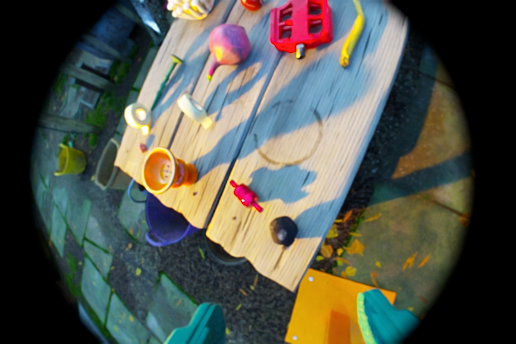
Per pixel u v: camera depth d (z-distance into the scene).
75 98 2.411
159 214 1.249
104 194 1.865
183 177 0.343
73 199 2.155
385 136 0.954
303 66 0.316
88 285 1.931
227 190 0.356
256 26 0.359
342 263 0.984
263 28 0.353
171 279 1.427
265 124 0.335
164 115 0.437
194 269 1.352
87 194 2.010
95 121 2.048
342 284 0.965
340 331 0.804
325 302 0.988
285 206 0.310
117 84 1.935
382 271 0.907
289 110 0.320
